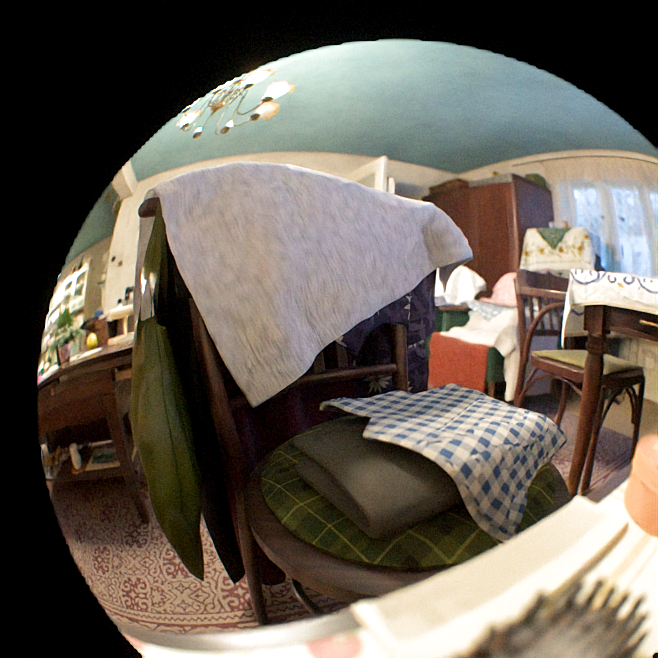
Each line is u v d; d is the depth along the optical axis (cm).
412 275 62.7
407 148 300.0
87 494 88.6
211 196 34.4
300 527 31.6
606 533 15.0
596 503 18.9
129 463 80.7
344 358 63.0
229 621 59.4
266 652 9.3
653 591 10.0
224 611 62.2
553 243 231.6
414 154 319.0
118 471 86.2
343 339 52.9
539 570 13.7
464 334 207.4
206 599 64.4
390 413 40.1
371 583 26.8
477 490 30.1
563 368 110.0
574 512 17.6
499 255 288.9
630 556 13.3
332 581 27.2
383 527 26.9
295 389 61.2
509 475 33.7
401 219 57.6
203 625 55.1
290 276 42.6
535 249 248.2
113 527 77.7
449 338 204.7
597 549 14.0
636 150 142.7
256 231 39.2
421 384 82.9
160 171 202.5
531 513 33.3
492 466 31.8
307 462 36.9
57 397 56.9
